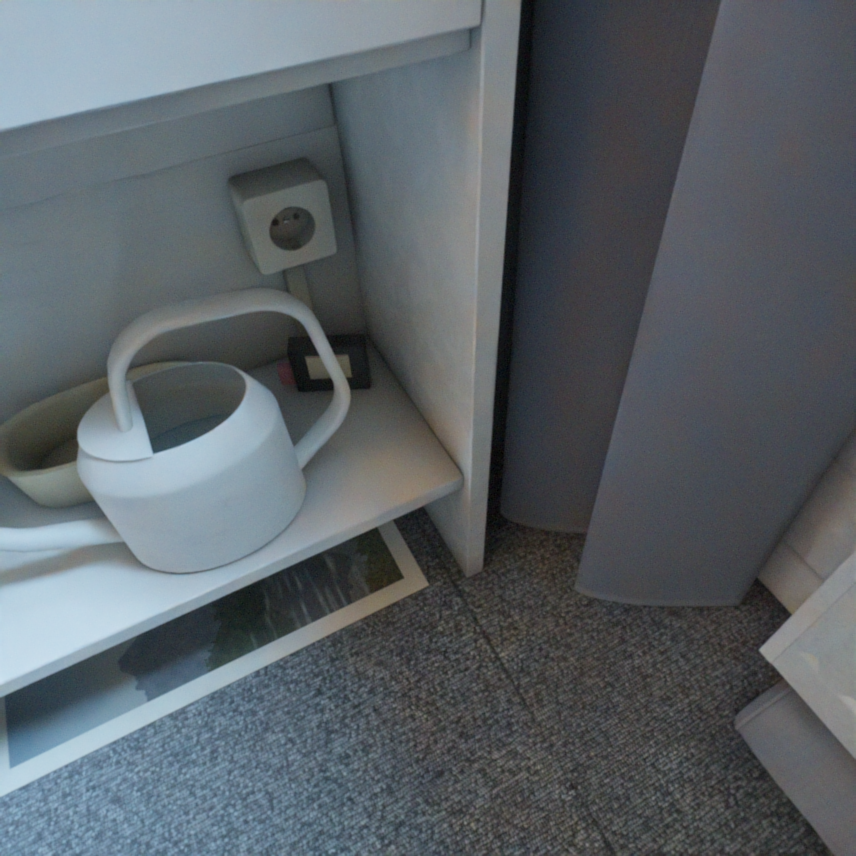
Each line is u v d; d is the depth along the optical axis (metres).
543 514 0.680
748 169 0.303
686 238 0.338
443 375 0.508
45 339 0.537
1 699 0.618
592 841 0.530
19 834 0.545
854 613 0.395
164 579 0.502
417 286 0.485
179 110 0.258
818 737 0.509
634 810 0.544
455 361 0.472
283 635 0.652
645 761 0.568
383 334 0.624
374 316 0.629
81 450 0.423
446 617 0.661
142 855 0.533
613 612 0.659
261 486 0.473
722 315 0.367
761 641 0.635
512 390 0.567
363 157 0.486
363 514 0.536
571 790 0.555
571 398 0.541
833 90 0.272
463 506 0.597
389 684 0.618
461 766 0.570
